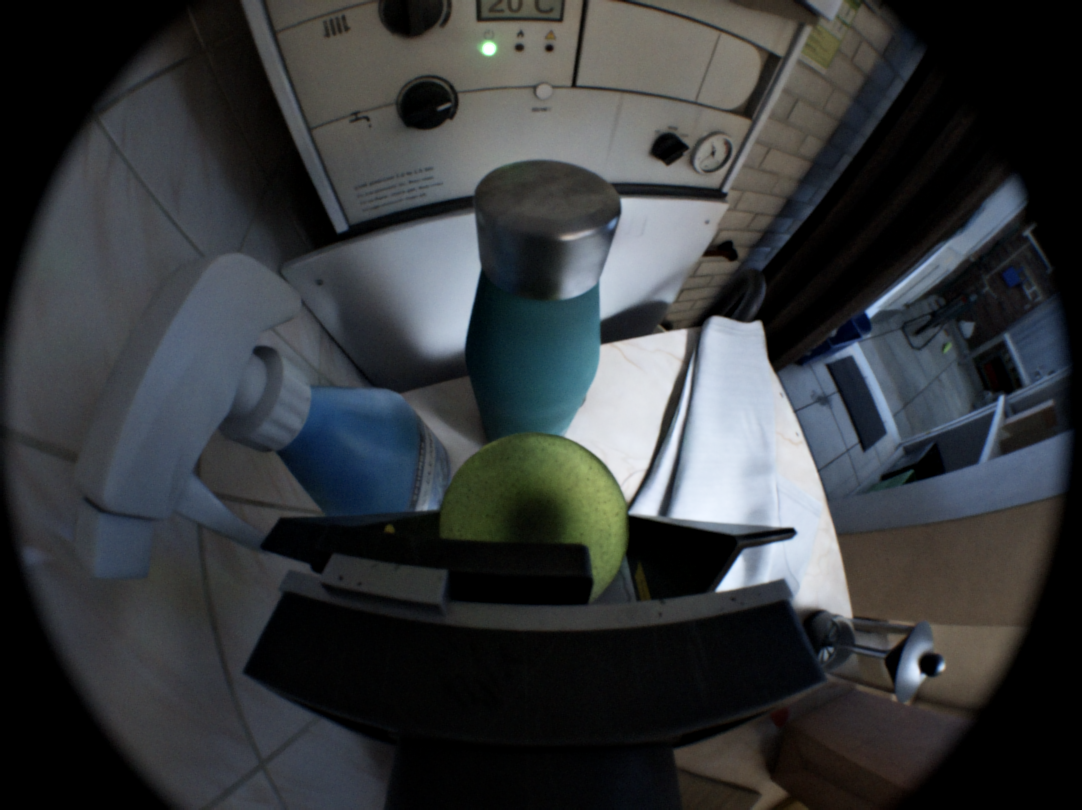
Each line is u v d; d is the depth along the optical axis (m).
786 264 0.756
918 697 0.372
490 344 0.124
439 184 0.234
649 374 0.352
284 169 0.233
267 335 0.211
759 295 0.319
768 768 0.184
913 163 0.313
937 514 0.431
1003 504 0.227
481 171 0.234
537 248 0.077
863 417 1.397
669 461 0.308
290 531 0.057
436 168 0.218
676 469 0.312
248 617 0.117
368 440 0.137
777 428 0.340
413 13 0.087
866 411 1.415
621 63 0.155
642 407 0.337
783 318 0.860
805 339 0.795
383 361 0.432
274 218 0.223
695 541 0.077
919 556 0.451
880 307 1.492
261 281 0.068
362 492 0.137
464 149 0.209
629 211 0.301
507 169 0.081
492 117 0.188
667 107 0.197
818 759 0.138
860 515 0.779
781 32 0.107
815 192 0.644
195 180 0.109
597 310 0.120
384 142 0.180
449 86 0.154
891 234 0.446
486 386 0.148
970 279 1.796
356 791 0.106
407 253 0.279
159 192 0.081
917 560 0.456
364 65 0.118
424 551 0.052
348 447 0.123
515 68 0.152
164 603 0.068
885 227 0.431
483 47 0.132
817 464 1.281
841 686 0.218
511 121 0.195
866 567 0.638
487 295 0.108
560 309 0.103
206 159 0.114
